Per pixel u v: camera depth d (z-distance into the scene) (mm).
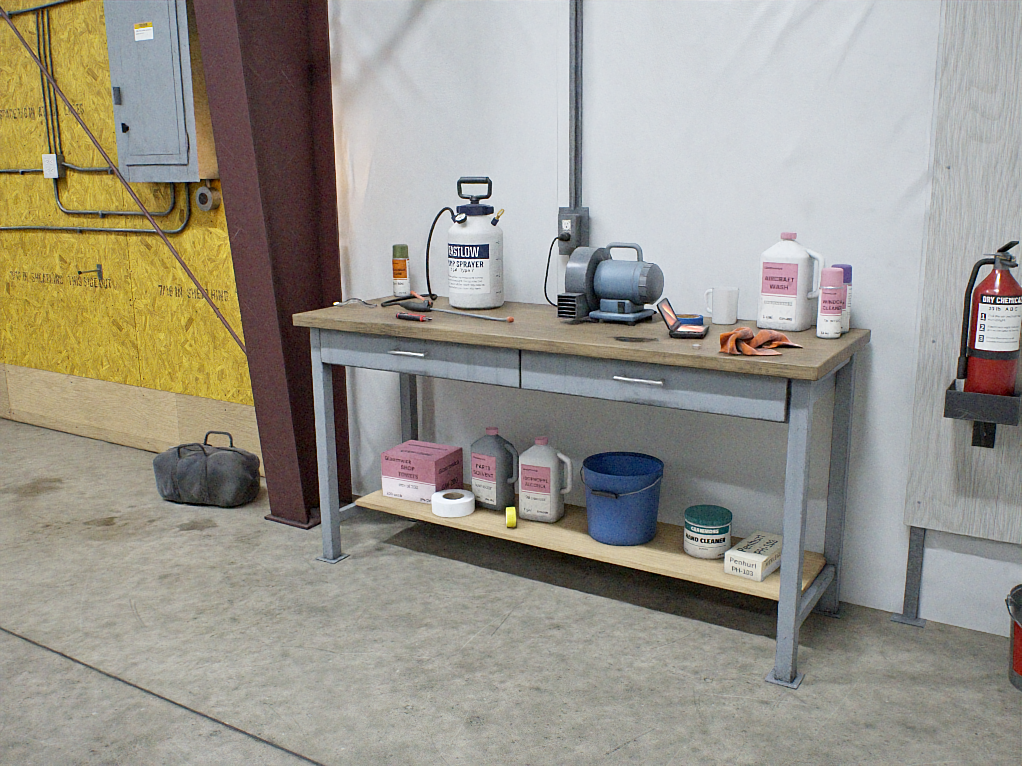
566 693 2642
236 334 4406
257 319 3665
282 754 2379
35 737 2454
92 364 5036
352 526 3882
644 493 3120
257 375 3759
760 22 2941
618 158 3277
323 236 3873
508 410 3729
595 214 3364
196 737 2452
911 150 2788
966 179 2687
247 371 4416
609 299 3071
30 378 5367
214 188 4281
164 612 3146
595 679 2712
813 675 2716
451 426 3892
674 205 3205
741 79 3007
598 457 3322
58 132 4791
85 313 4981
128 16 4156
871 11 2771
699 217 3168
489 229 3329
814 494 3148
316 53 3707
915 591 3009
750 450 3235
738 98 3024
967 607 2961
